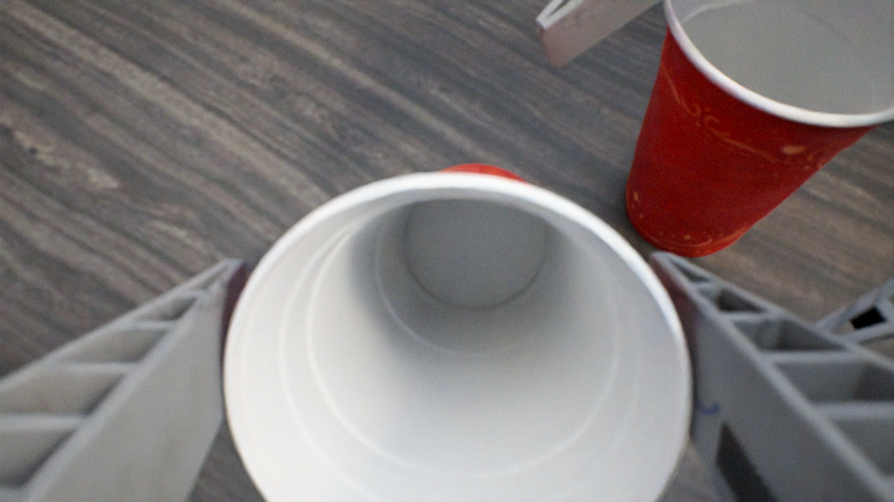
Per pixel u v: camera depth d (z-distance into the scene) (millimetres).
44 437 77
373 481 139
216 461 237
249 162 292
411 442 154
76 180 288
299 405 133
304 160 293
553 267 204
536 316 198
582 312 165
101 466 76
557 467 139
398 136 298
